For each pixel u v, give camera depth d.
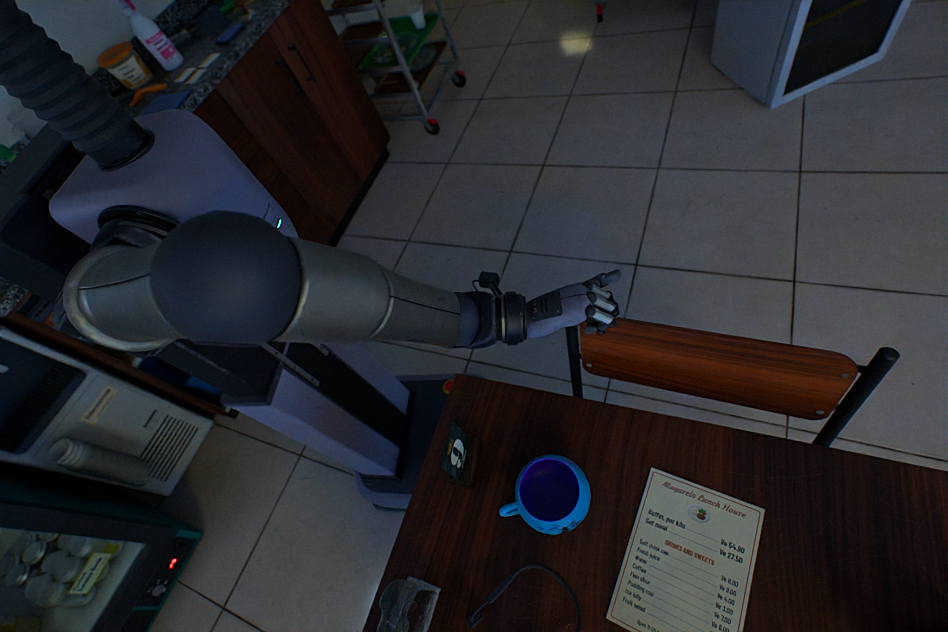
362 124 2.249
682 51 2.327
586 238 1.884
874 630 0.528
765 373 0.693
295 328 0.315
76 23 1.596
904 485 0.587
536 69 2.603
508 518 0.699
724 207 1.775
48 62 0.428
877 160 1.694
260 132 1.748
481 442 0.760
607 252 1.820
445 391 1.417
